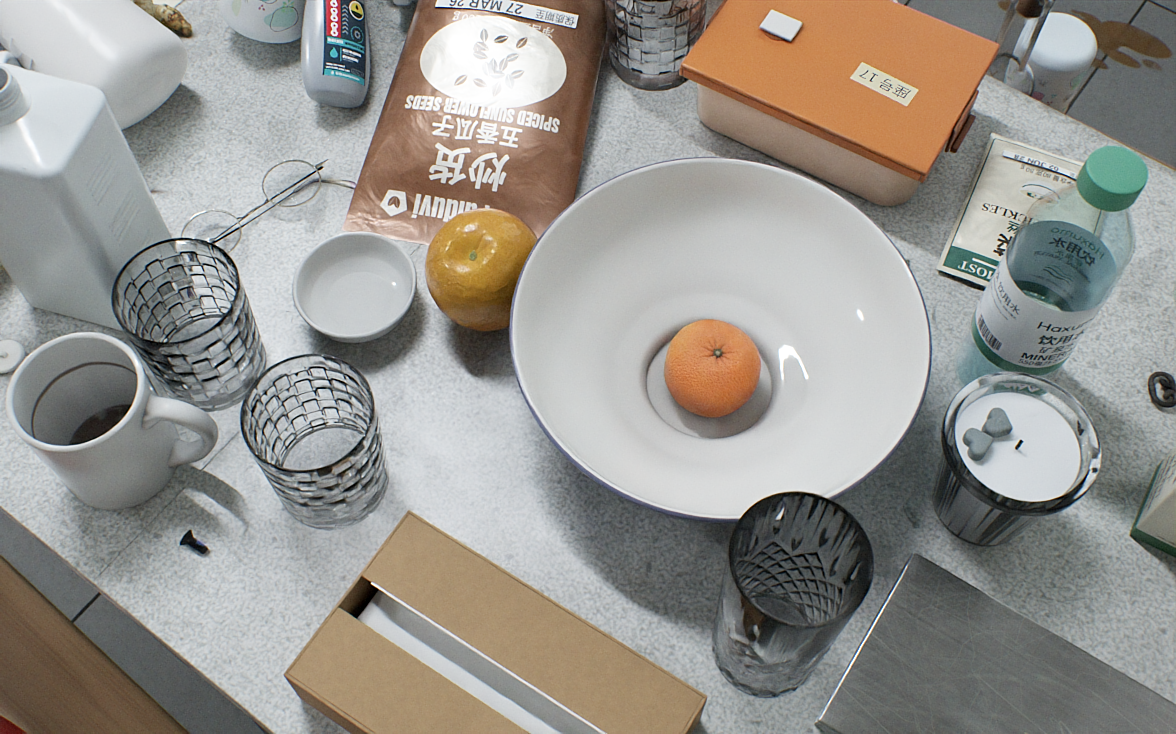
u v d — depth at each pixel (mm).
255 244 929
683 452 827
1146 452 849
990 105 994
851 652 783
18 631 1085
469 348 887
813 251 870
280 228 936
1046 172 943
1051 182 939
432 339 890
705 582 805
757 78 919
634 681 724
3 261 848
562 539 818
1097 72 1981
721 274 884
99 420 851
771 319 875
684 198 876
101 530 821
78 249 800
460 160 939
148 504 830
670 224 882
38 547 1597
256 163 965
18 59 929
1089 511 829
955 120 901
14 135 741
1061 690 760
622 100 996
